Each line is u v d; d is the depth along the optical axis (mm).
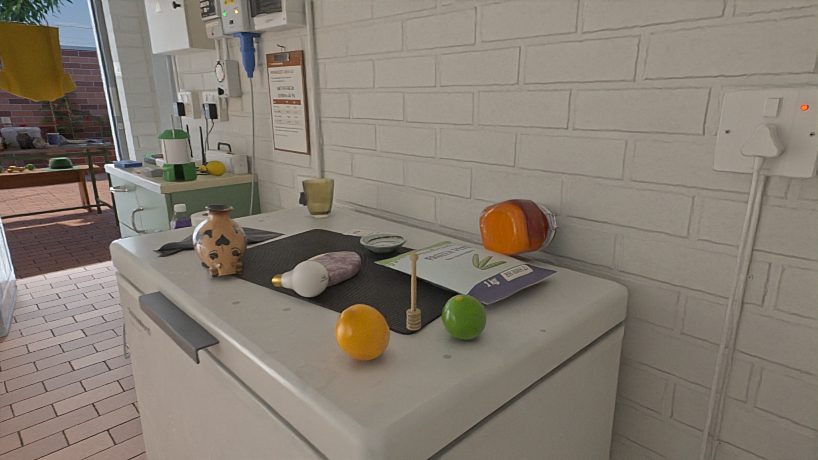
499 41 1013
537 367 658
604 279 868
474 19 1048
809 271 718
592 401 818
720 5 733
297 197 1735
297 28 1533
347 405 523
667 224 842
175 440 1015
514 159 1041
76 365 2244
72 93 7473
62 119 7500
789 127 675
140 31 2973
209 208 887
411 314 669
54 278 3300
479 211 1138
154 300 850
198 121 2248
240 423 714
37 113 7292
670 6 779
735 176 759
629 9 823
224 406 752
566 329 702
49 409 1939
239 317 731
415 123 1236
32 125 7280
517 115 1015
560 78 932
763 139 679
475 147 1111
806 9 668
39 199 5759
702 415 864
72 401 1984
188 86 2251
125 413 1902
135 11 2938
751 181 746
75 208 4622
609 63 862
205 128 2206
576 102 918
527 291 817
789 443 779
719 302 809
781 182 720
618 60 850
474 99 1087
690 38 768
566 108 934
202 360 786
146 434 1217
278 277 812
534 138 996
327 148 1541
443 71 1137
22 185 4837
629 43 832
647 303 894
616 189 894
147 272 935
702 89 768
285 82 1625
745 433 821
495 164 1079
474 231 1161
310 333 679
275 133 1739
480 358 612
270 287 834
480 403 577
